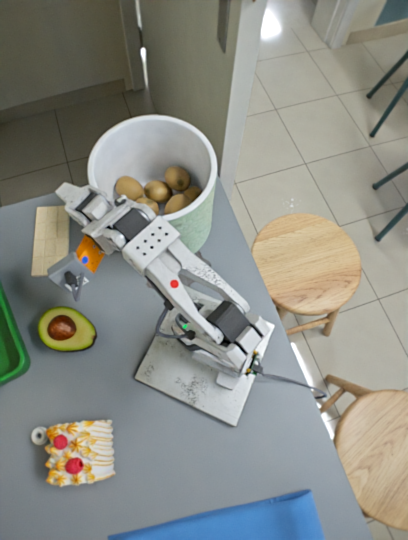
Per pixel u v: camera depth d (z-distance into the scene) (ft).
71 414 1.865
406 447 2.679
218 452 1.815
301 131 5.613
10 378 1.845
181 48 3.022
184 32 2.789
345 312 4.579
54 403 1.883
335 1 5.756
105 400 1.894
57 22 4.519
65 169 5.277
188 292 2.066
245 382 1.894
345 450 2.662
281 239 3.290
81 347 1.876
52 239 2.199
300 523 1.620
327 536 1.683
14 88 5.137
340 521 1.707
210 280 1.218
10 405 1.873
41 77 5.136
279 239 3.289
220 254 2.208
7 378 1.773
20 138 5.471
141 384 1.926
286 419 1.877
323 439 1.845
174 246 1.213
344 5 5.646
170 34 3.282
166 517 1.704
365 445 2.681
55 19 4.478
